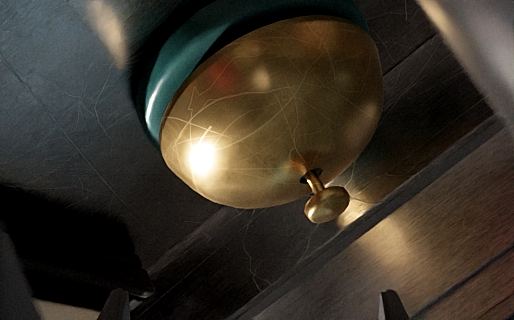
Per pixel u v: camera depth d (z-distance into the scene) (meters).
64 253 0.373
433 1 0.052
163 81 0.318
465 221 0.368
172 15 0.314
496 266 0.361
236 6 0.310
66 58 0.309
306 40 0.308
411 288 0.373
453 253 0.368
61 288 0.376
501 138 0.369
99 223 0.390
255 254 0.404
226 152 0.312
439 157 0.372
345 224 0.386
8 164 0.337
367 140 0.338
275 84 0.303
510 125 0.051
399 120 0.384
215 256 0.415
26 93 0.314
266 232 0.404
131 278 0.400
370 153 0.387
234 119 0.306
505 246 0.358
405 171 0.377
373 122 0.332
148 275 0.413
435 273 0.369
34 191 0.355
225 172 0.317
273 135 0.308
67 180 0.359
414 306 0.371
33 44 0.298
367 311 0.380
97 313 0.384
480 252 0.362
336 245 0.399
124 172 0.370
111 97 0.333
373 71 0.324
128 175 0.373
